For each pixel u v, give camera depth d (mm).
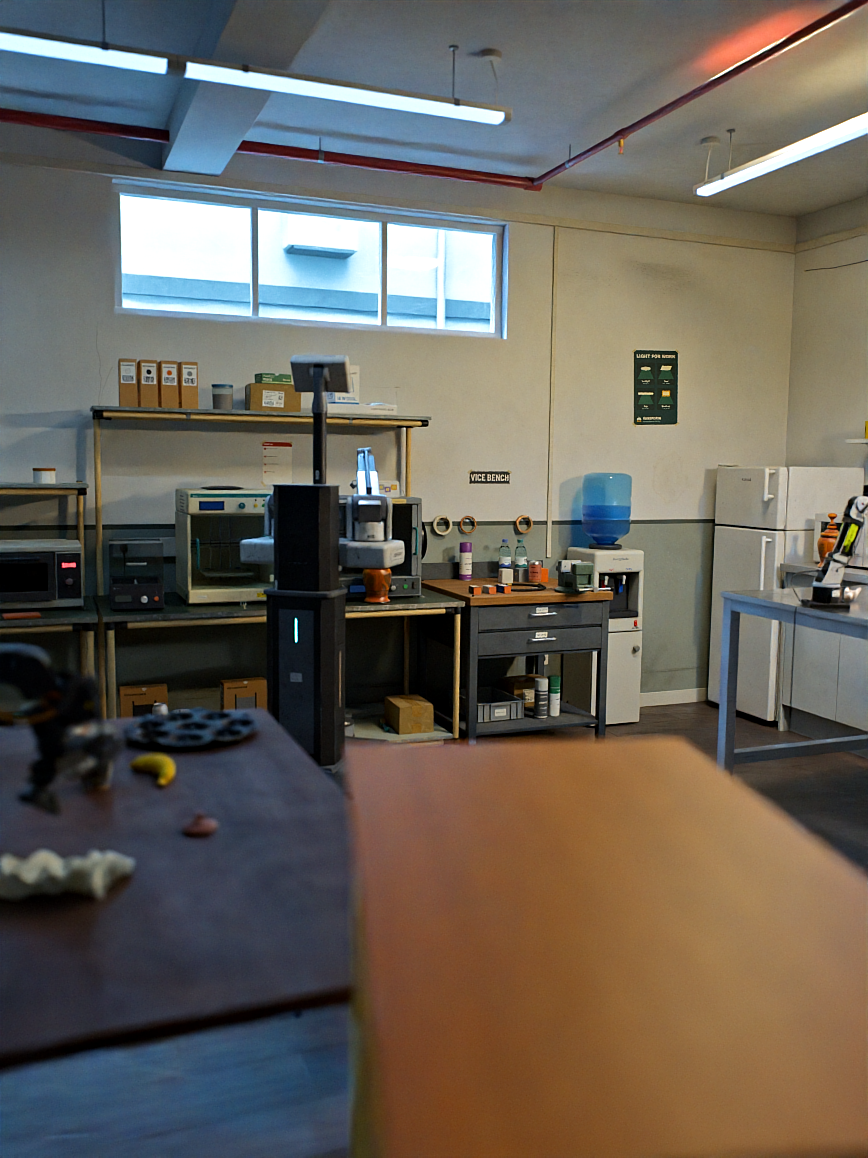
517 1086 553
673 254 5718
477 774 1113
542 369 5485
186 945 1381
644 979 671
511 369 5417
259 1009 1235
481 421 5383
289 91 3435
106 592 4756
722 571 5794
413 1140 508
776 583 5390
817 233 5856
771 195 5527
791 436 6102
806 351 5965
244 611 4244
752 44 3569
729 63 3738
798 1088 555
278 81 3375
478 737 5221
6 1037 1156
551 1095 546
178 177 4659
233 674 5022
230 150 4339
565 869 853
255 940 1398
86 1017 1199
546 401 5514
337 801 1980
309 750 3730
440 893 802
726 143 4656
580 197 5465
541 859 874
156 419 4693
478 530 5441
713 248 5813
